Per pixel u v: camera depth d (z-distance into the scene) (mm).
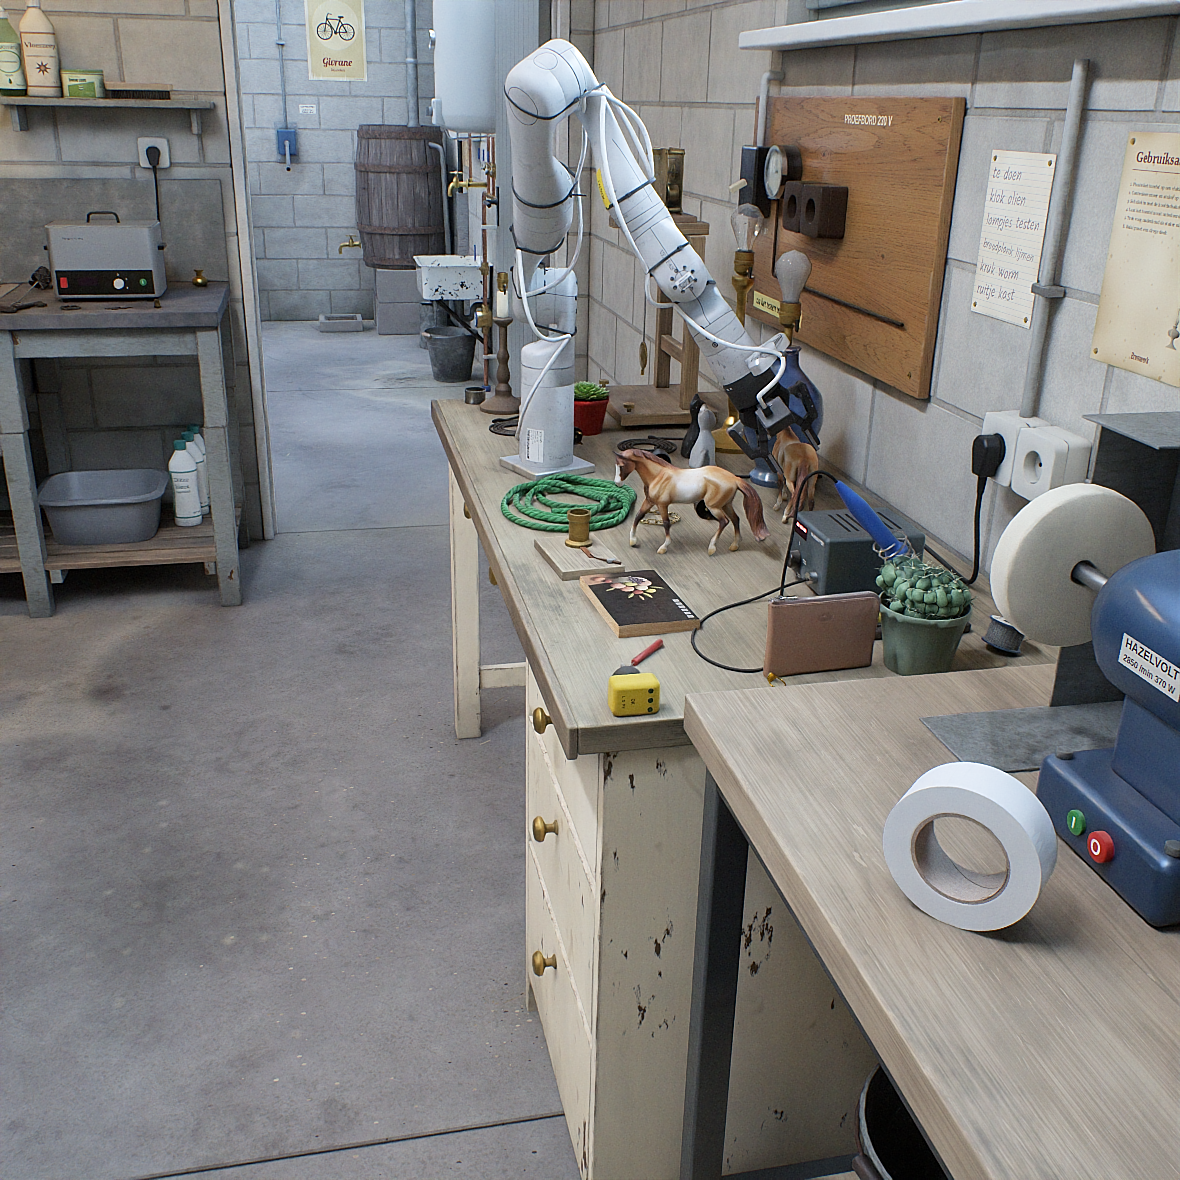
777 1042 1498
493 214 6040
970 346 1692
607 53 3593
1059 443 1431
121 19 3449
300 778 2677
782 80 2295
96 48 3462
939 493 1804
